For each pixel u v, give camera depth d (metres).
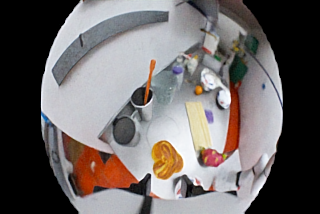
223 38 2.786
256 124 0.598
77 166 0.668
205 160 0.253
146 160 0.304
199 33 0.714
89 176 0.684
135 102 0.340
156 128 0.378
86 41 0.078
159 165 0.257
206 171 0.272
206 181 0.246
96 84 0.173
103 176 0.781
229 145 1.074
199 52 0.876
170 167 0.256
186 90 0.503
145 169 0.284
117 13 0.102
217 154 0.239
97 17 0.066
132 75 0.292
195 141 0.338
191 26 0.461
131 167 0.283
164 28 0.279
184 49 0.592
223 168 0.386
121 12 0.108
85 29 0.060
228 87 0.567
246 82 1.268
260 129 0.447
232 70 1.845
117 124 0.282
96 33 0.089
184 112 0.424
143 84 0.376
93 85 0.164
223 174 0.361
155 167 0.255
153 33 0.253
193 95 0.485
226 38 2.625
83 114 0.160
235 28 1.648
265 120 0.351
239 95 1.598
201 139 0.342
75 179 0.458
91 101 0.177
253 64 0.849
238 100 1.596
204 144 0.329
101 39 0.111
